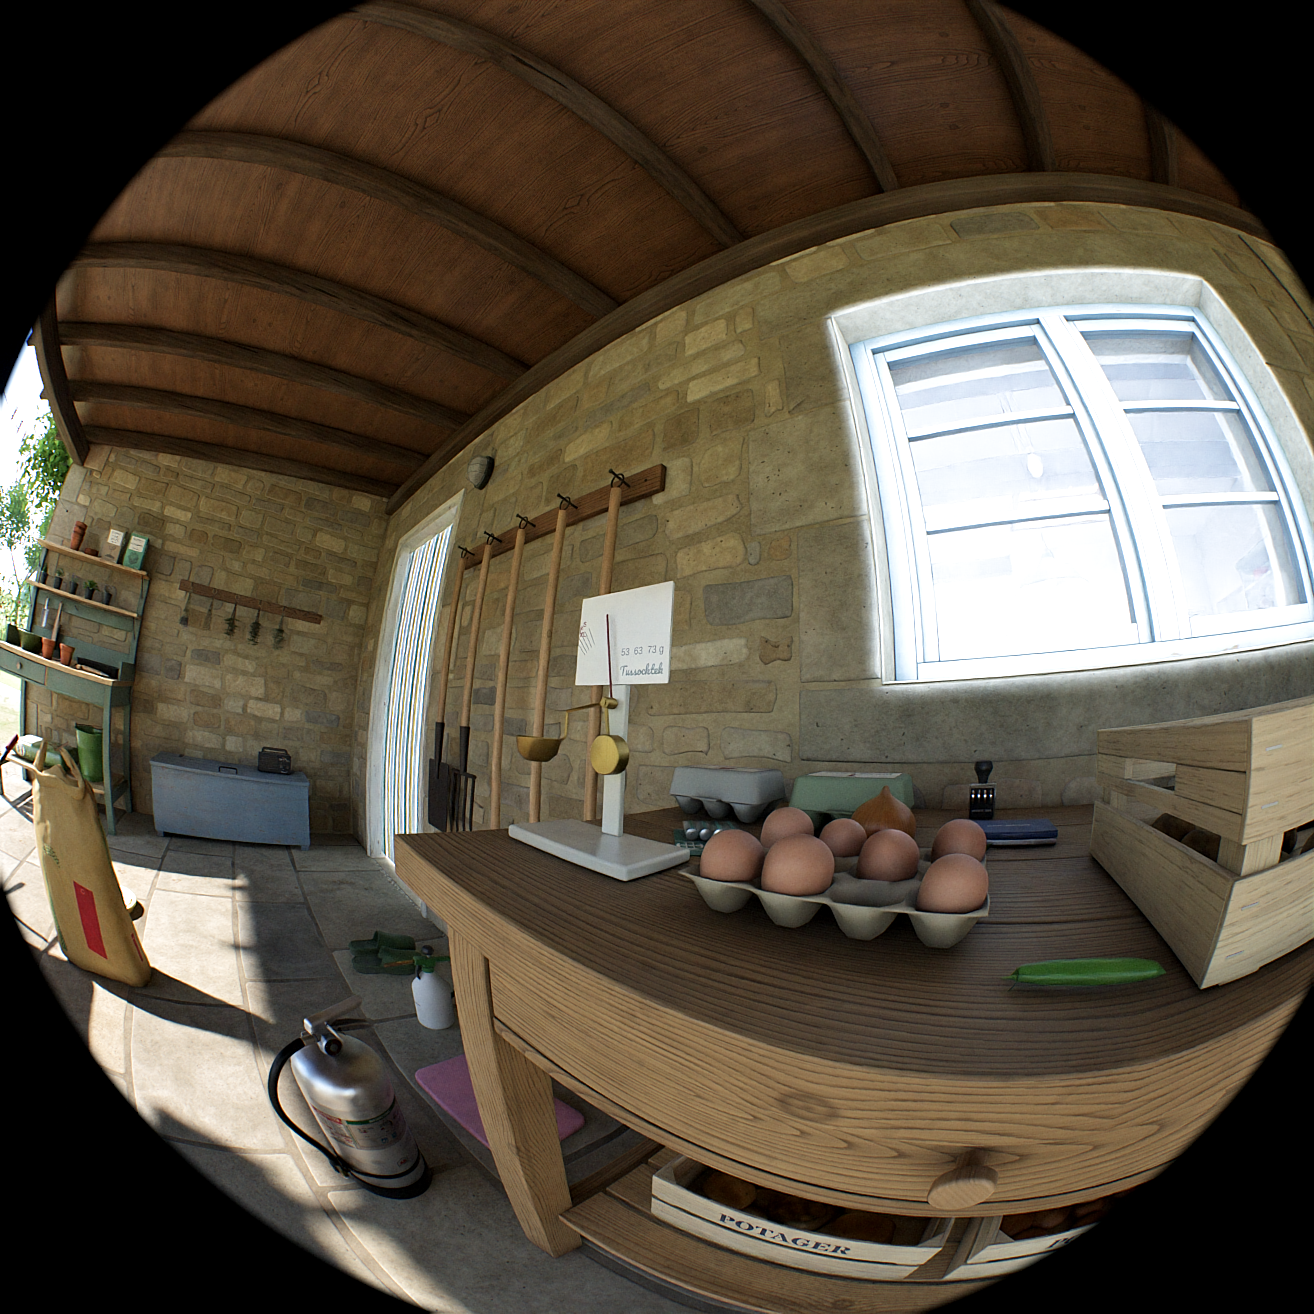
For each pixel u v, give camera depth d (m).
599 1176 0.327
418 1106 0.491
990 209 0.632
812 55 0.314
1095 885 0.197
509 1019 0.269
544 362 1.680
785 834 0.332
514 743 1.335
